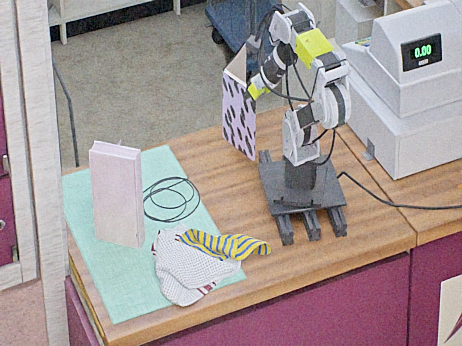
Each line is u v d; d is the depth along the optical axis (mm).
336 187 3269
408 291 3291
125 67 5887
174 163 3442
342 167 3411
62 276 3125
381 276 3215
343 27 4767
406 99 3313
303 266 3089
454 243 3278
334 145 3493
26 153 2959
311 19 3112
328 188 3267
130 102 5648
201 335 3037
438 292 3320
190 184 3357
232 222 3234
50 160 2989
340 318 3209
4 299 3098
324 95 3008
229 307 3012
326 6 4830
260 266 3094
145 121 5524
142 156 3472
